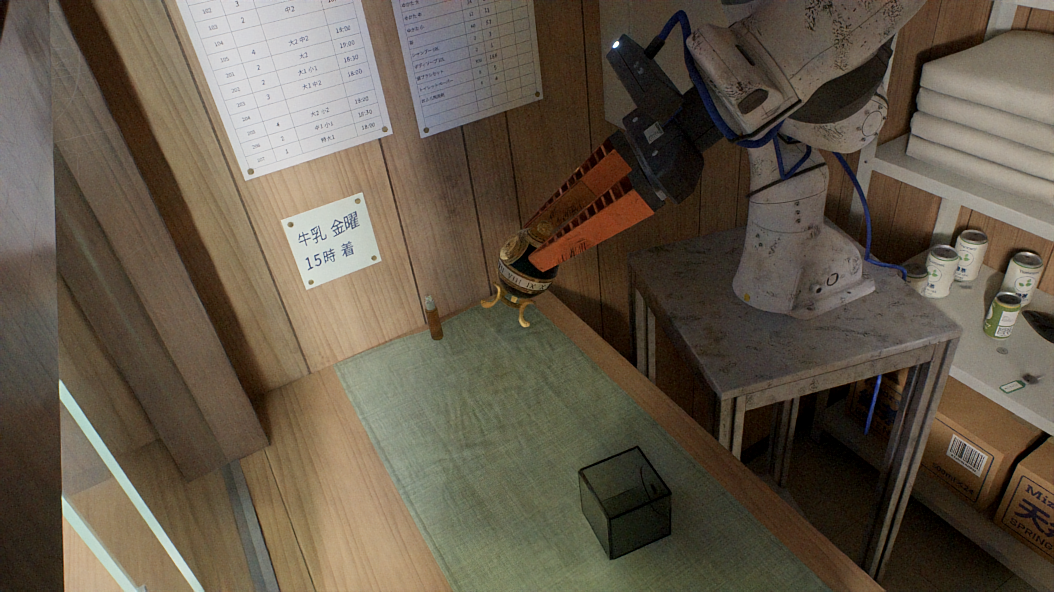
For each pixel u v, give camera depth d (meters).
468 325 1.177
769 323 1.107
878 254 1.867
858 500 1.892
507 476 0.913
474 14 0.986
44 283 0.193
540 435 0.964
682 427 0.950
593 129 1.189
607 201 0.611
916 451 1.206
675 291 1.200
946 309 1.696
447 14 0.966
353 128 0.973
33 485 0.127
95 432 0.408
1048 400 1.440
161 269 0.811
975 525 1.689
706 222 1.449
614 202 0.587
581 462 0.919
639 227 1.356
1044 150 1.262
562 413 0.992
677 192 0.570
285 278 1.027
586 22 1.086
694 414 1.768
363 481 0.934
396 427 1.005
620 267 1.380
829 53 0.543
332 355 1.131
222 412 0.939
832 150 0.927
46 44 0.428
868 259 1.192
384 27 0.933
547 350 1.105
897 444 1.221
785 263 1.082
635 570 0.788
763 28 0.550
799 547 0.790
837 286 1.134
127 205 0.761
